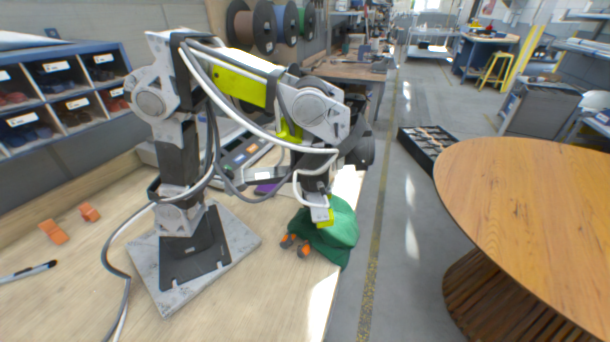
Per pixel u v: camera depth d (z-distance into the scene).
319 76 1.986
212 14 0.920
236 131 0.815
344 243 0.491
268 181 0.376
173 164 0.349
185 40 0.240
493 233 0.733
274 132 0.977
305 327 0.384
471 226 0.756
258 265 0.476
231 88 0.281
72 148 0.601
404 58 7.369
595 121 1.899
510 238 0.717
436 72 5.807
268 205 0.619
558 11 4.254
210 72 0.274
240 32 1.014
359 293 1.310
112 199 0.633
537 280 0.607
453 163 1.061
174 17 0.797
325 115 0.291
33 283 0.441
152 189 0.404
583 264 0.646
